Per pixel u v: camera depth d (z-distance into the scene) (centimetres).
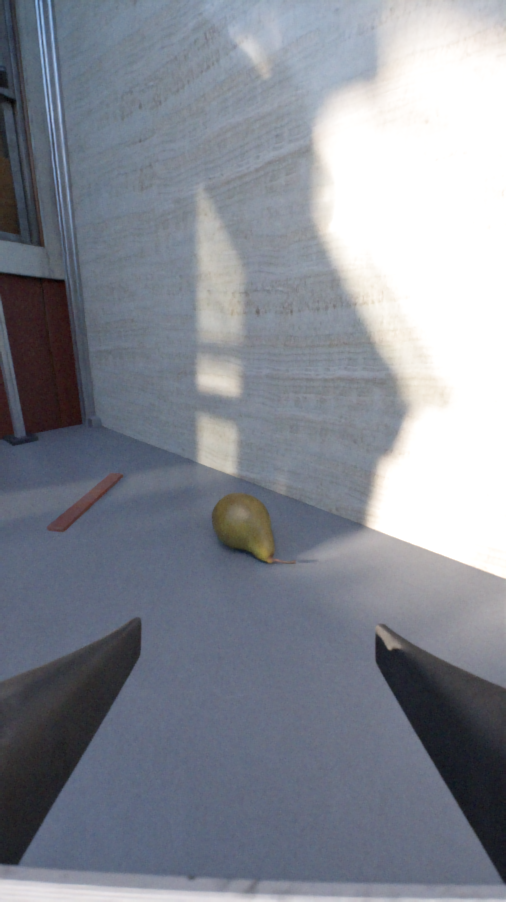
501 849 5.5
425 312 42.9
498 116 34.4
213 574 43.1
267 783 23.3
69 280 86.1
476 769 6.2
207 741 25.6
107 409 95.9
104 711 8.9
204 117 54.9
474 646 34.6
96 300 86.1
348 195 44.9
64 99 74.7
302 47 43.6
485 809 5.9
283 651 33.2
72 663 8.3
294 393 57.6
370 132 41.6
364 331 48.1
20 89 86.2
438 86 36.6
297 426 58.8
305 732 26.5
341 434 54.2
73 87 72.0
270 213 52.2
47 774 6.4
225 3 48.1
